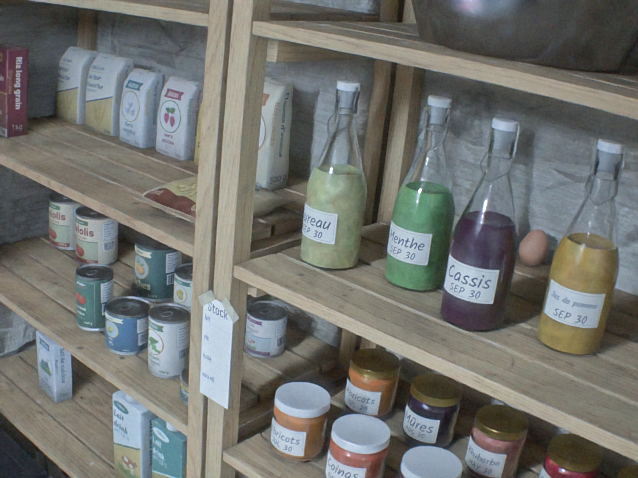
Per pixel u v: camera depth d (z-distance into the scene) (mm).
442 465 1023
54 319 1492
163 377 1339
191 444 1211
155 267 1593
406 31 1022
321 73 1411
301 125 1468
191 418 1195
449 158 1274
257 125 1013
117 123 1650
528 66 791
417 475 996
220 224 1057
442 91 1256
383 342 916
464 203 1273
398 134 1283
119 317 1372
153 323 1313
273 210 1289
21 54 1536
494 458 1124
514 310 1008
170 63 1677
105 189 1307
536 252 1143
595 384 838
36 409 1712
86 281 1431
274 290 1017
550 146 1153
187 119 1495
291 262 1087
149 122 1569
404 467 1014
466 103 1232
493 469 1130
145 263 1593
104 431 1671
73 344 1411
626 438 737
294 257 1105
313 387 1183
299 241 1234
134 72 1587
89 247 1731
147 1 1136
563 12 772
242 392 1327
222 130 1030
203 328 1123
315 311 977
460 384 1350
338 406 1327
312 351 1491
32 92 1815
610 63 834
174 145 1522
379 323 935
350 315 947
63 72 1721
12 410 1693
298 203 1338
